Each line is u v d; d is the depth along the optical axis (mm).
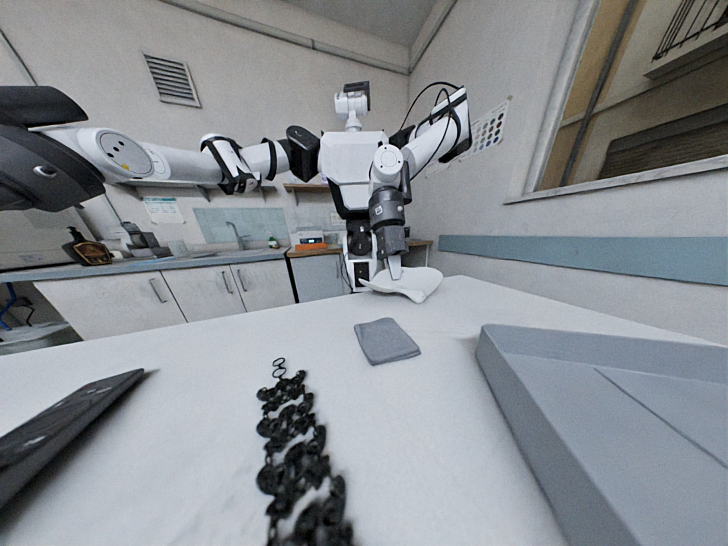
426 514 79
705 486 81
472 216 1228
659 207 592
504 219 1036
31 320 1317
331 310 285
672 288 594
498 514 78
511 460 95
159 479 95
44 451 99
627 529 52
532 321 224
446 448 101
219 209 1456
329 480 91
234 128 1332
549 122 889
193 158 396
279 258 1178
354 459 98
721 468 87
